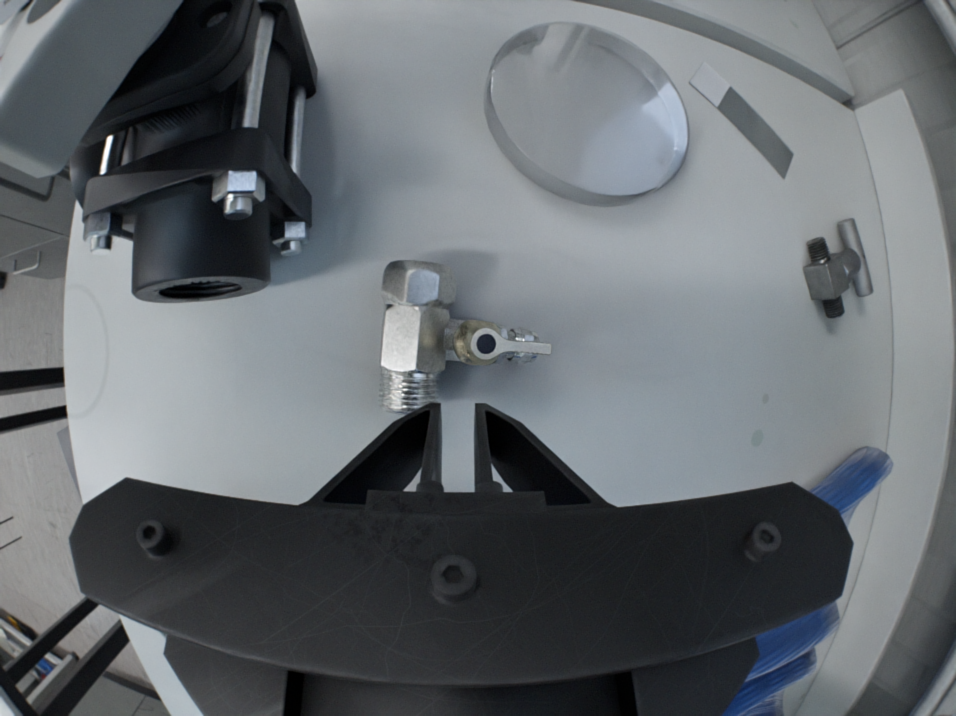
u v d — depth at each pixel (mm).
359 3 154
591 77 171
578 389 173
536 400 170
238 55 72
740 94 184
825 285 177
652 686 54
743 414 186
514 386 169
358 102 157
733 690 50
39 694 447
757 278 185
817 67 197
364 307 160
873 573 196
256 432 155
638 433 177
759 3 189
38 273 675
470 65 163
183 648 51
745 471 187
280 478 157
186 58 63
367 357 161
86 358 140
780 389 189
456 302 165
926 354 174
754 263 185
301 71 131
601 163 172
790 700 214
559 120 169
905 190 174
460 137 163
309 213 146
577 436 173
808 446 194
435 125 162
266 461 156
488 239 166
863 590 201
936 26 87
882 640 160
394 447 103
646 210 175
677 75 177
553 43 168
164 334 148
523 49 166
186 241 96
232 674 50
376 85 157
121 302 143
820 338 194
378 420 162
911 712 91
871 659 162
